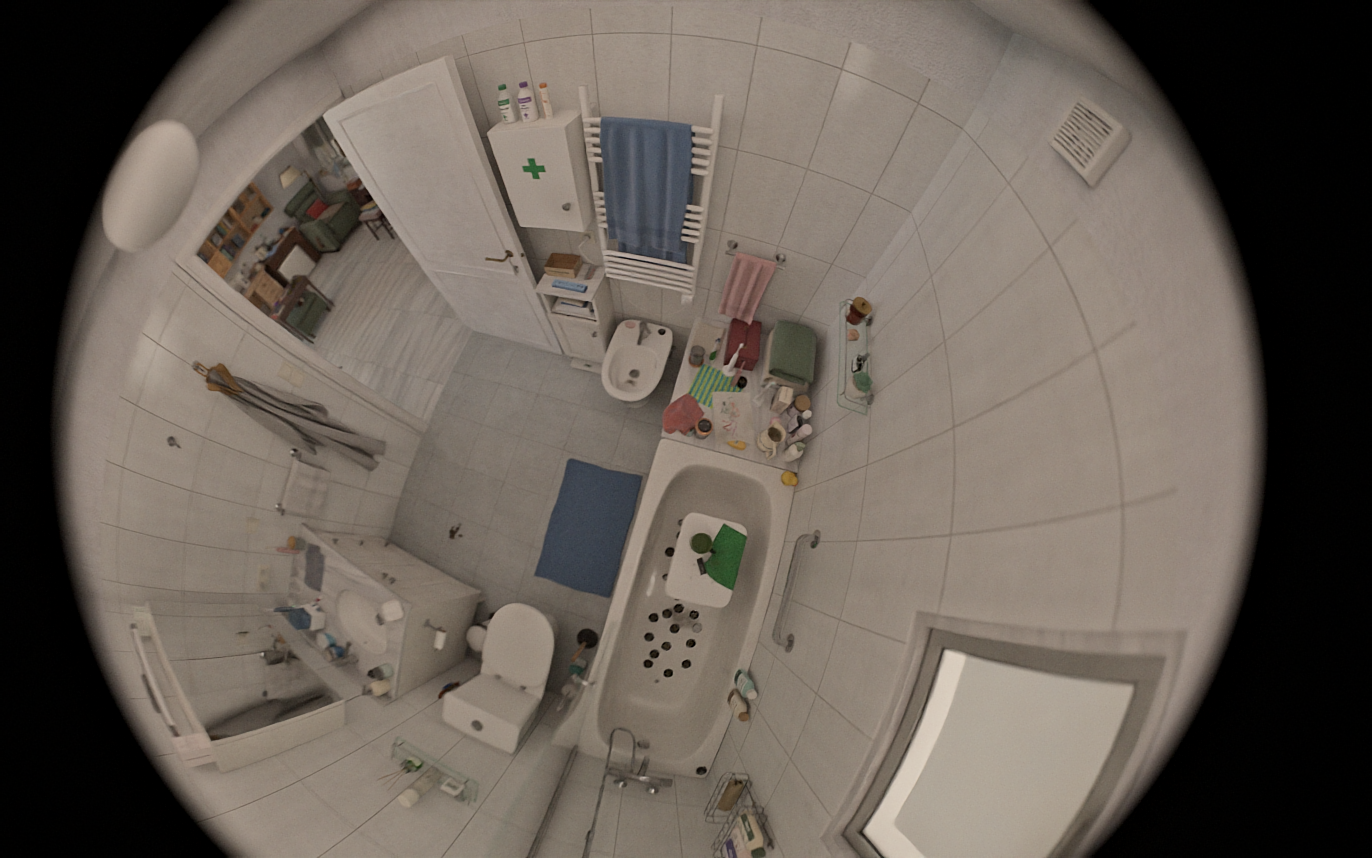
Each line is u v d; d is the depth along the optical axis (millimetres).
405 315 2588
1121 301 159
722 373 1789
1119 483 169
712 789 1013
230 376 639
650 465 2204
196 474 516
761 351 1839
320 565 1116
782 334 1623
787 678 980
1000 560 380
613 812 794
